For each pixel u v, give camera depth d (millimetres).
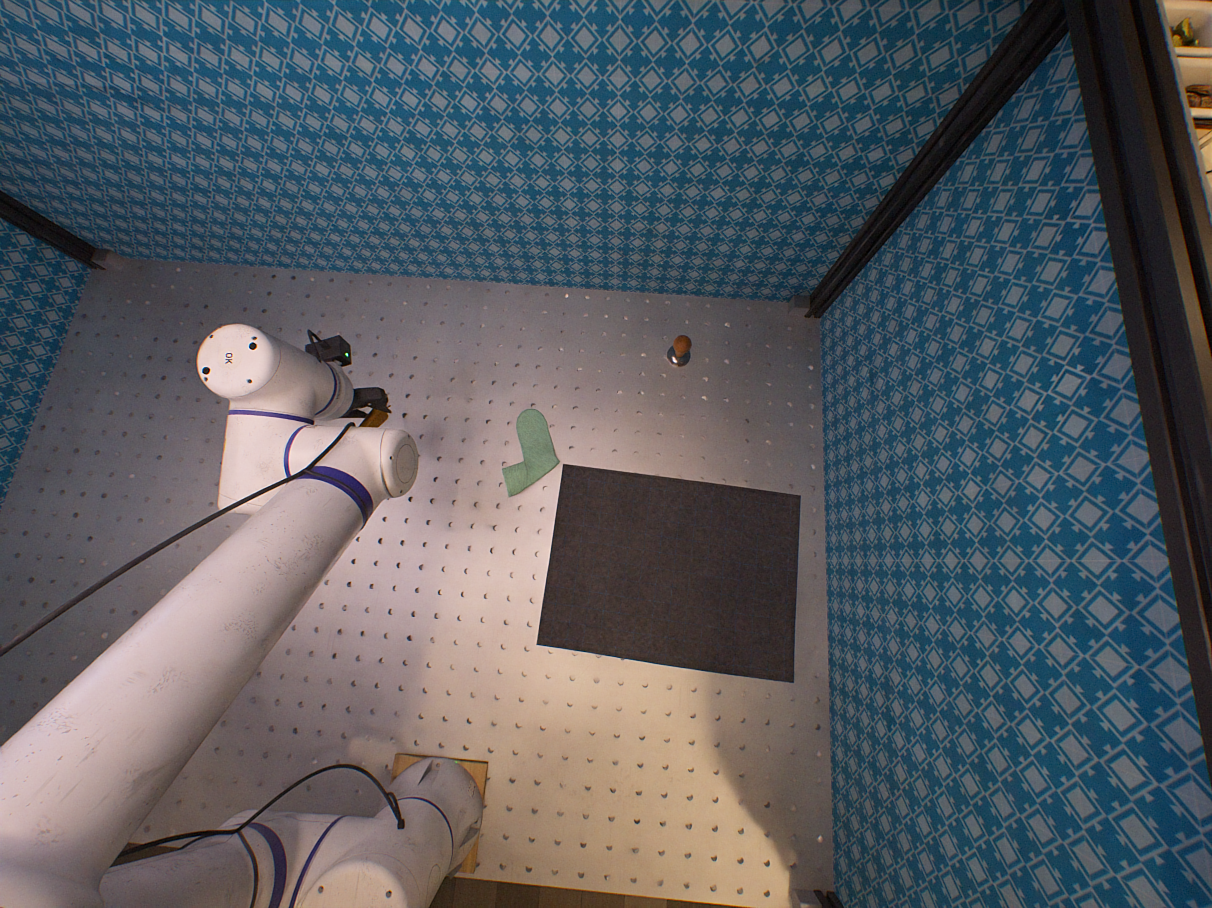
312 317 1107
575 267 1036
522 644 935
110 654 326
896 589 721
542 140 725
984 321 585
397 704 913
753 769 880
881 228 797
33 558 985
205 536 991
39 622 317
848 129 666
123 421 1052
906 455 723
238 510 578
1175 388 347
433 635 941
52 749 274
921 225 730
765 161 729
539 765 886
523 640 937
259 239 1031
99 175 879
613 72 615
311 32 597
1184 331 343
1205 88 1052
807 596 951
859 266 899
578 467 1013
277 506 468
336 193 874
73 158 842
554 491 1005
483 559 974
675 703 908
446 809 778
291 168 823
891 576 737
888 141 679
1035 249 519
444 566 975
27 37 634
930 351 685
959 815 564
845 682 850
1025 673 491
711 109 654
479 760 889
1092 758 418
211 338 561
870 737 759
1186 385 339
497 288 1119
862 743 781
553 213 878
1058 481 471
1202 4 1083
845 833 811
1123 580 404
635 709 906
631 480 1005
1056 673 457
